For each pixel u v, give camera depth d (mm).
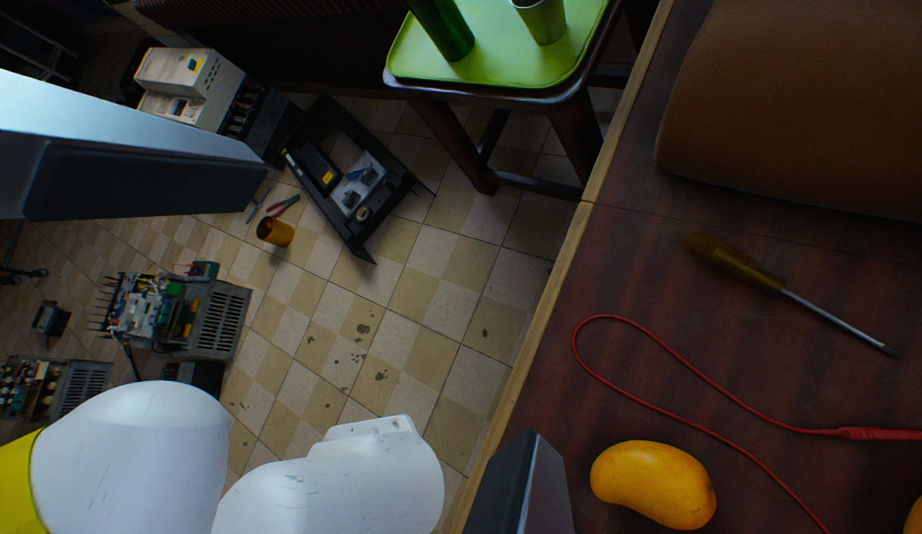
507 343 1089
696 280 453
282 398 1431
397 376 1227
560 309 517
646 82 545
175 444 264
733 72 395
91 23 3744
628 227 505
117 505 240
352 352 1336
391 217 1417
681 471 367
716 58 403
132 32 3412
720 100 404
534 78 632
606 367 473
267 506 353
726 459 399
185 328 1498
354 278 1422
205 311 1521
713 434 406
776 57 378
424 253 1305
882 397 359
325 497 383
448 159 1365
